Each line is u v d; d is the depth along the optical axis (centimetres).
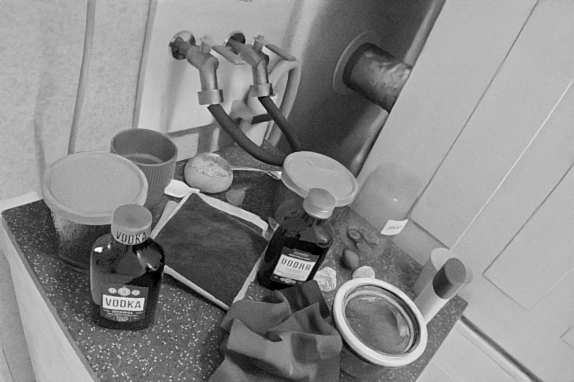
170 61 53.5
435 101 54.9
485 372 60.1
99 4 42.8
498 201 52.7
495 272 55.2
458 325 61.4
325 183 53.1
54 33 41.0
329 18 75.8
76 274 41.0
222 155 67.2
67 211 35.3
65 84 45.8
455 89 52.6
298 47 74.6
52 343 43.9
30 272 40.5
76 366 38.5
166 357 37.3
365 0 80.5
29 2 37.0
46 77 43.5
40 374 61.1
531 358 54.5
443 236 59.3
